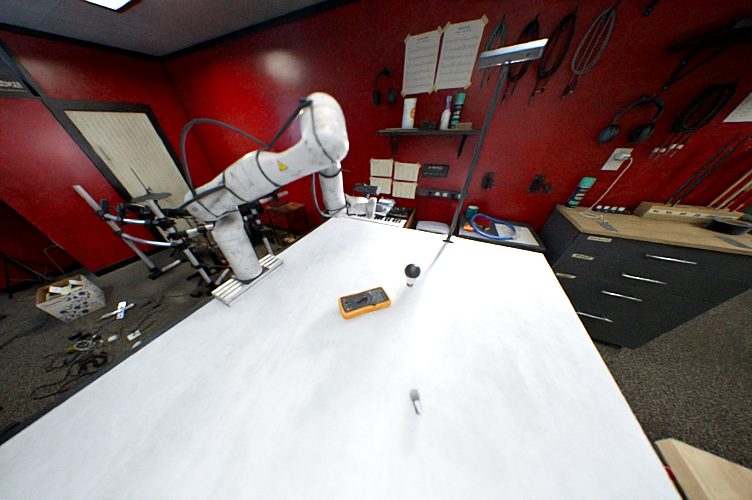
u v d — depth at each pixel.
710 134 0.905
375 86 1.328
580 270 1.108
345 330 0.551
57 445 0.362
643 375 1.151
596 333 1.274
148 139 2.149
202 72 1.950
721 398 1.048
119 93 1.897
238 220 0.588
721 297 0.912
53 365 1.287
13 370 1.266
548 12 0.912
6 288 1.852
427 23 1.099
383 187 1.785
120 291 1.875
